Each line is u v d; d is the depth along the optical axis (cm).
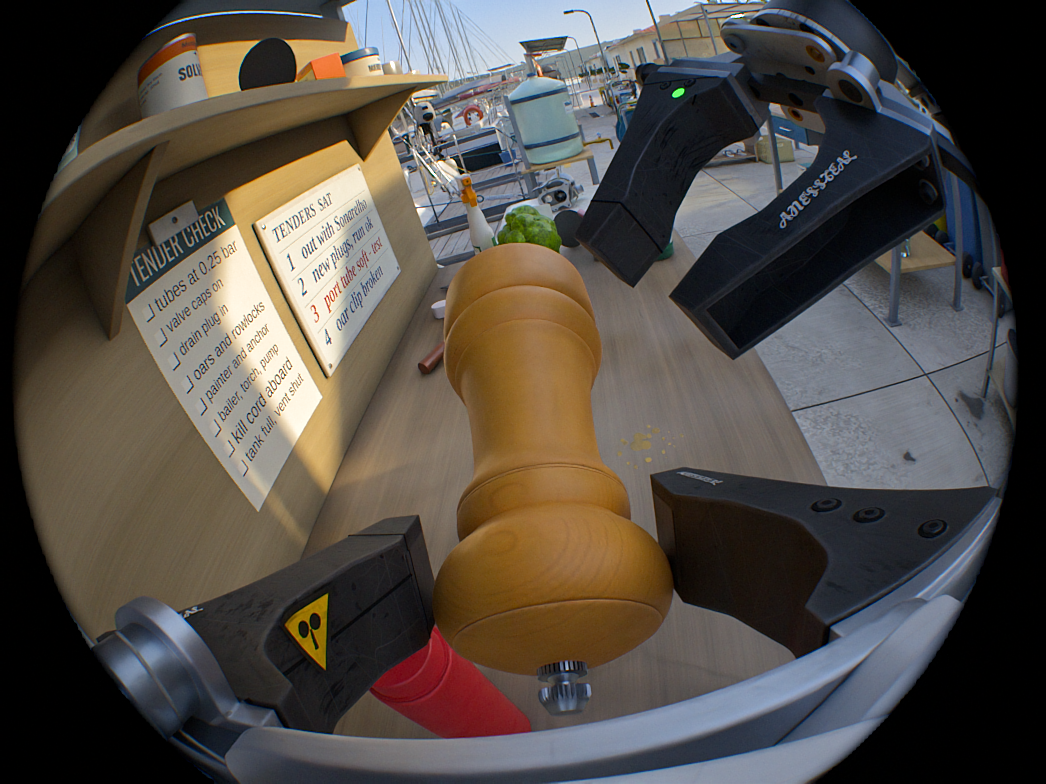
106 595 23.7
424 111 707.1
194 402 41.1
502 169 761.8
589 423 13.6
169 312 39.1
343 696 7.0
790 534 6.5
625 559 8.8
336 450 65.2
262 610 6.3
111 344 31.1
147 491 32.8
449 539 48.9
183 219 40.8
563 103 269.8
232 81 48.6
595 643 8.7
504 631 8.6
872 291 204.2
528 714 31.1
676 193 15.6
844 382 163.0
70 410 25.2
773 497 7.6
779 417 48.7
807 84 11.1
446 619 9.2
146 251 36.0
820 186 9.0
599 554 8.7
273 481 50.8
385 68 75.1
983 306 156.9
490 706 24.3
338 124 79.5
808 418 156.0
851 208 10.5
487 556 9.0
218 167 47.3
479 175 774.1
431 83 86.1
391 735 31.3
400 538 9.7
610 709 29.8
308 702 5.9
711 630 32.6
